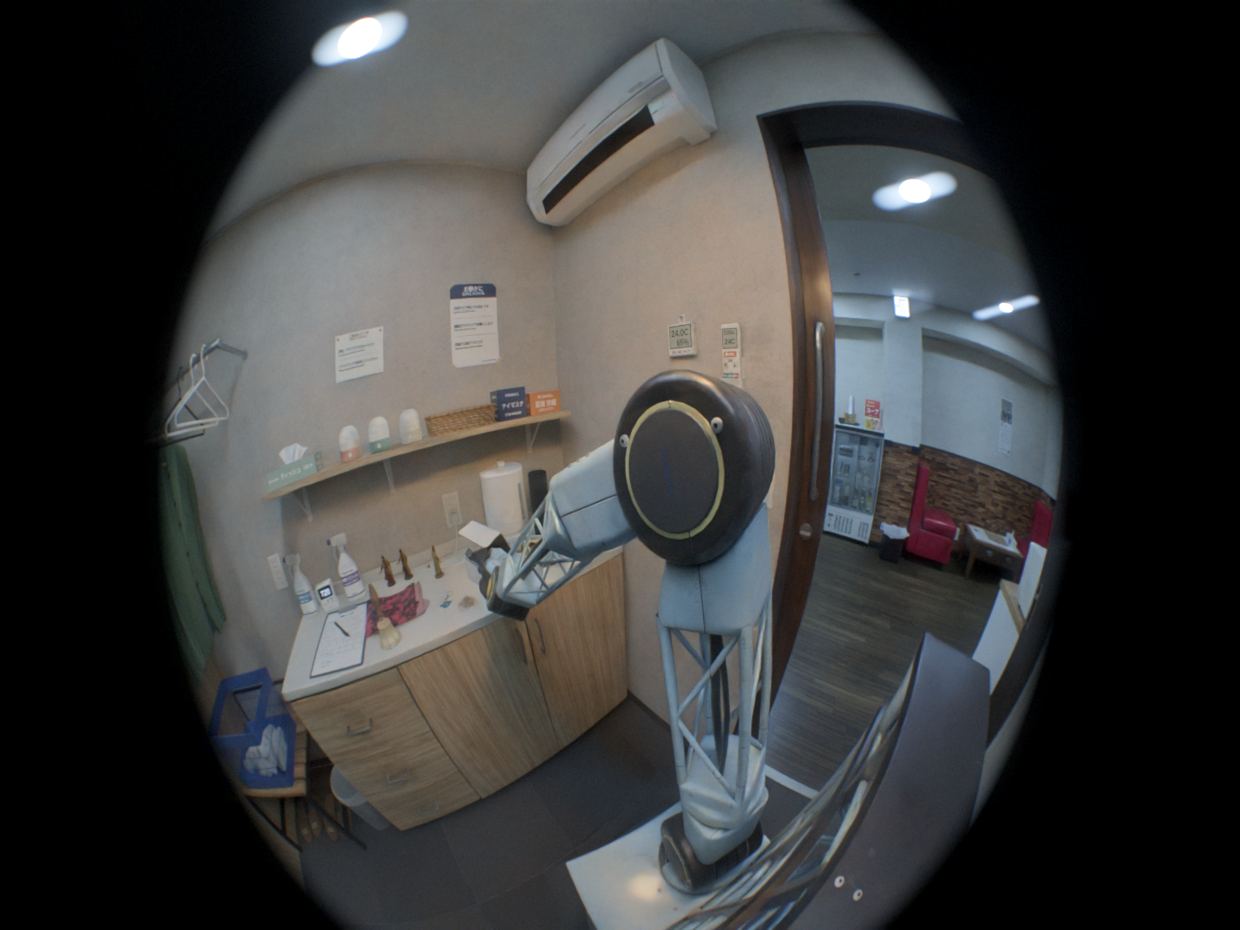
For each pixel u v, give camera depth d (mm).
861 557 2064
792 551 742
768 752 919
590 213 910
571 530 289
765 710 233
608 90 448
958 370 1150
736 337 608
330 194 378
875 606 1473
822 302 534
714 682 227
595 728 1204
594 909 200
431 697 620
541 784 916
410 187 631
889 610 1370
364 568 792
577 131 582
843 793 117
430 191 698
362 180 464
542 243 1107
